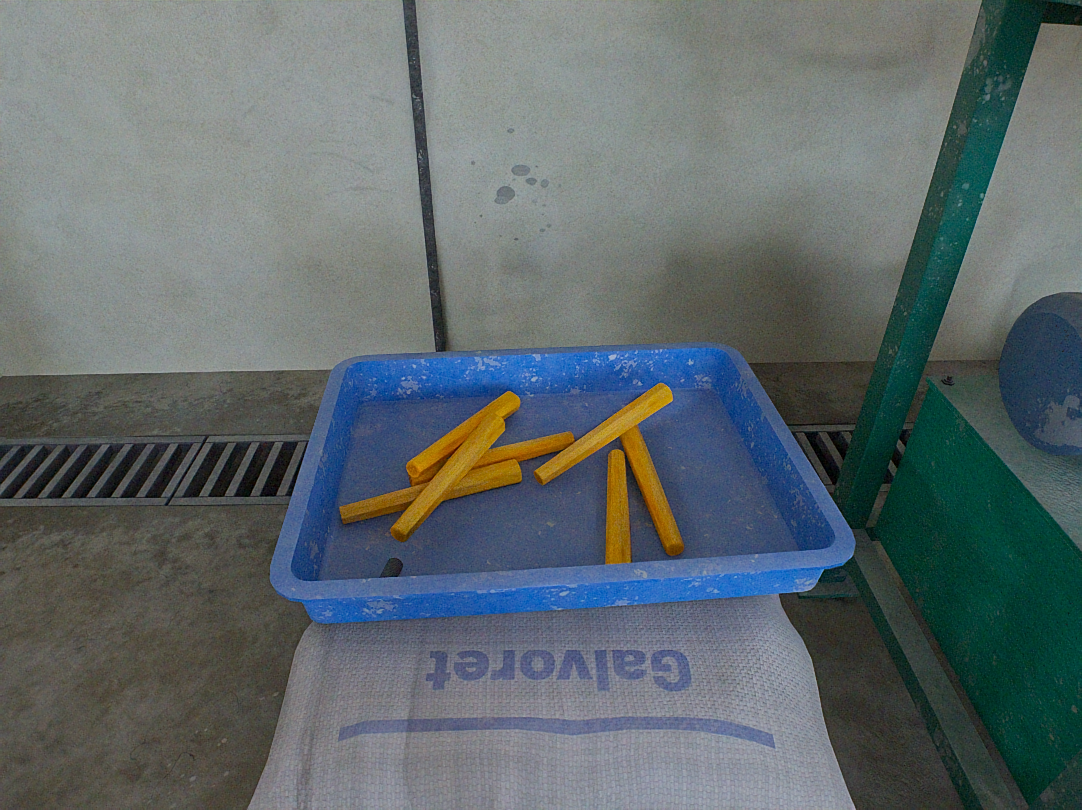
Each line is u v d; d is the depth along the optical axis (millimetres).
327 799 394
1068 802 498
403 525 495
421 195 1246
